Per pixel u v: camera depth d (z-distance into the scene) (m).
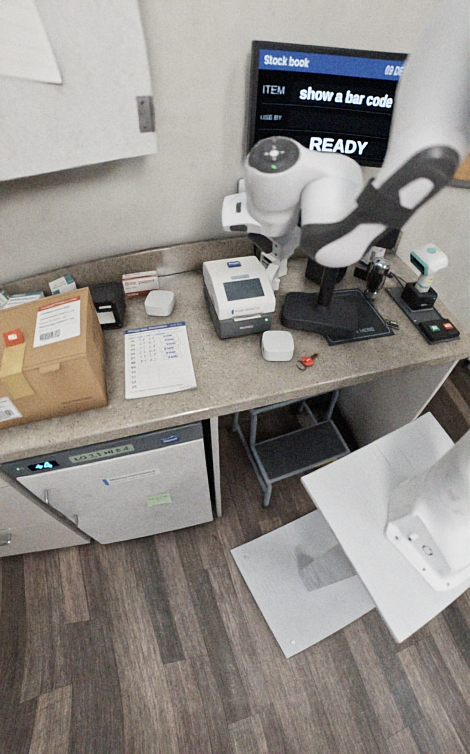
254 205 0.477
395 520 0.534
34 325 0.606
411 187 0.303
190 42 0.526
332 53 0.546
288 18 0.538
